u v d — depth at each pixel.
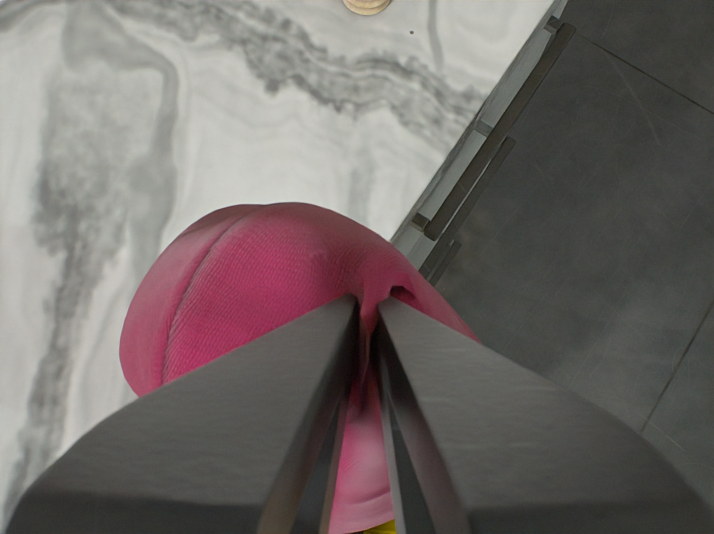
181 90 0.364
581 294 1.298
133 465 0.079
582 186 1.344
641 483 0.077
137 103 0.362
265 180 0.356
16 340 0.334
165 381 0.158
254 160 0.358
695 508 0.073
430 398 0.097
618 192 1.344
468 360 0.109
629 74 1.399
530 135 1.362
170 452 0.082
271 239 0.156
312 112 0.365
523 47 0.384
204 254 0.163
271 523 0.077
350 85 0.369
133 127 0.359
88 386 0.330
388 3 0.378
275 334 0.119
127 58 0.367
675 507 0.073
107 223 0.348
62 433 0.325
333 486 0.126
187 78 0.366
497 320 1.281
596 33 1.415
